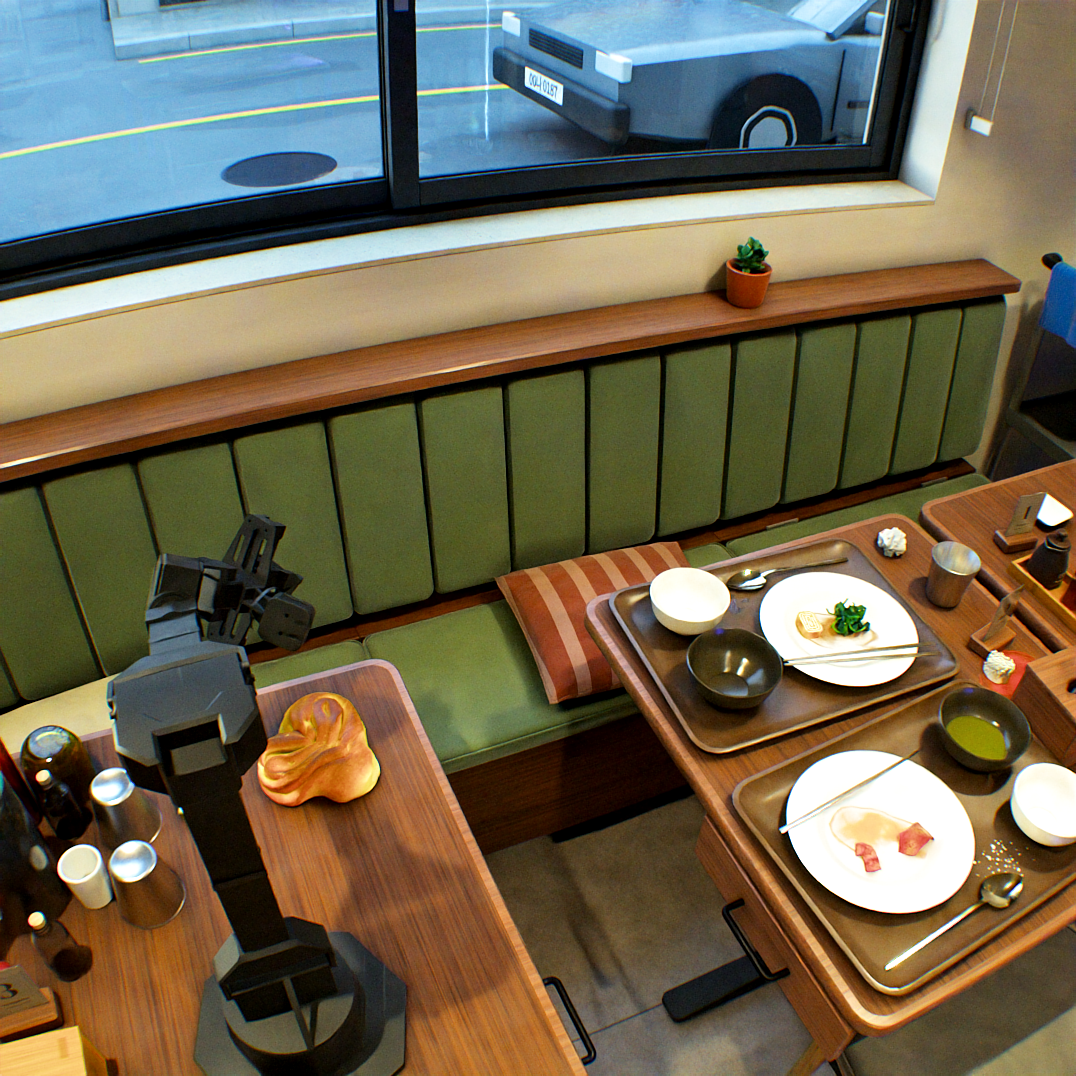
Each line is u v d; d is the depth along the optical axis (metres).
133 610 1.468
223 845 0.636
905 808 1.073
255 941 0.722
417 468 1.562
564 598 1.609
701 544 1.916
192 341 1.395
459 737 1.507
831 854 1.018
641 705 1.218
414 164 1.503
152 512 1.415
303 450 1.461
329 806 1.067
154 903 0.916
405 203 1.540
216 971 0.741
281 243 1.479
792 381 1.816
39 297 1.339
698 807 1.945
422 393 1.513
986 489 1.600
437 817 1.062
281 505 1.487
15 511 1.311
